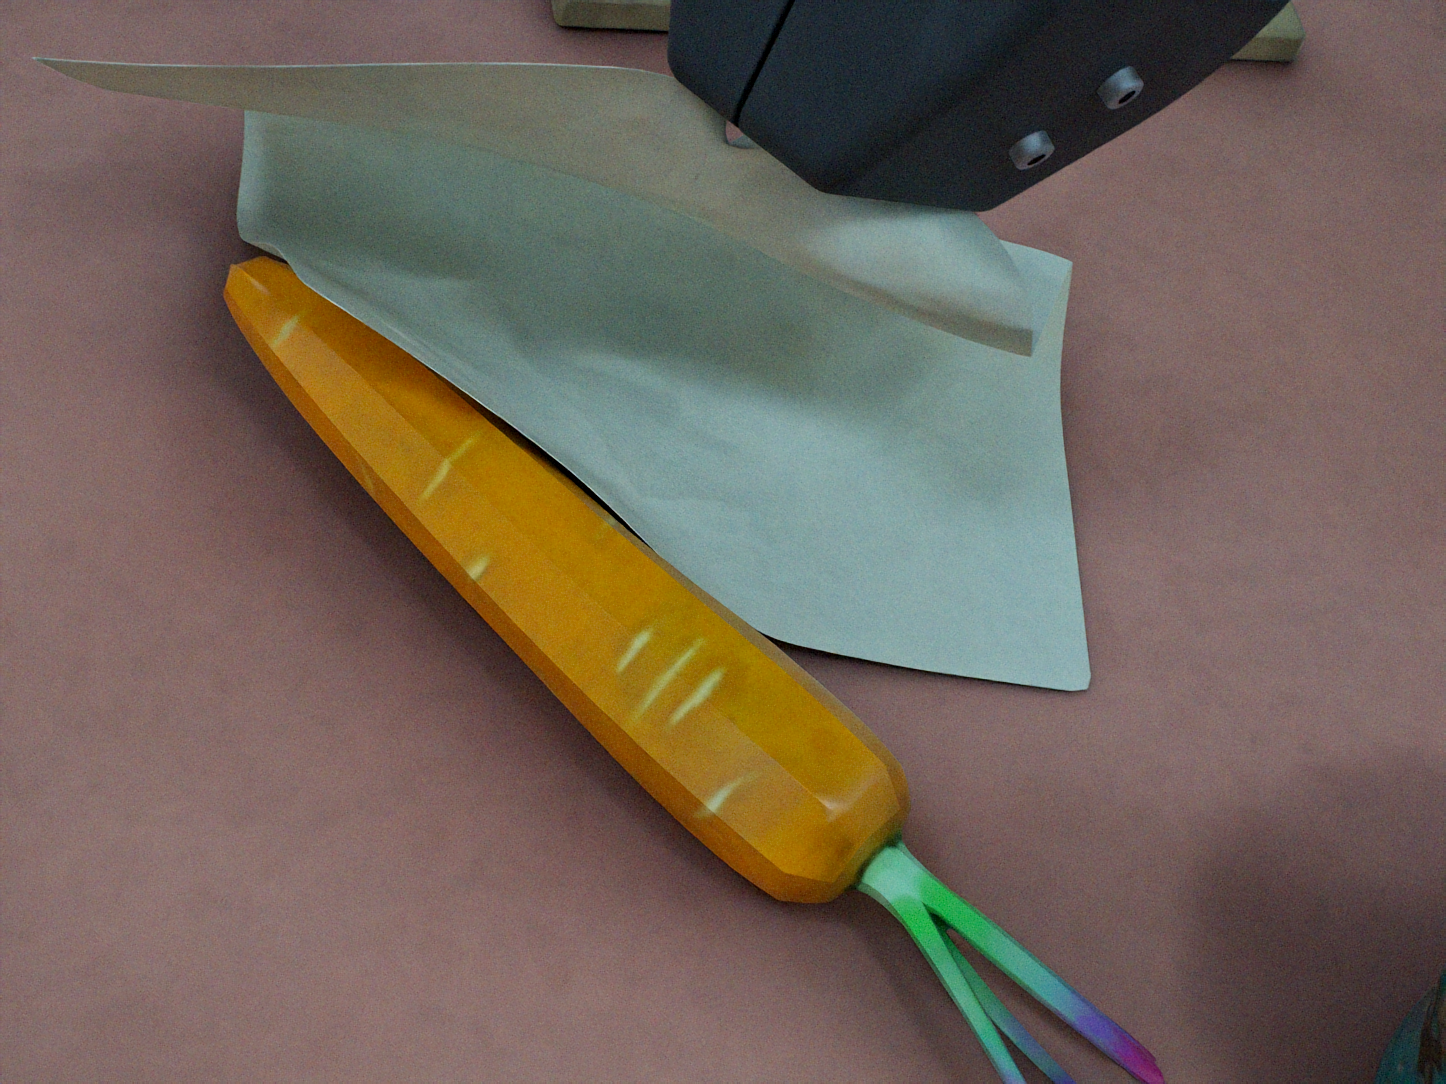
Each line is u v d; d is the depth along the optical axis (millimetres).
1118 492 453
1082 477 453
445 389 396
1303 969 397
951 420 454
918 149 339
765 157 364
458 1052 360
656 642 374
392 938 368
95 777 375
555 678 381
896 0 326
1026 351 395
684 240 462
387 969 365
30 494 406
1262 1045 386
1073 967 388
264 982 360
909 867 372
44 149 453
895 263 380
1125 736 418
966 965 373
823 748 369
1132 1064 350
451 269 453
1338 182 519
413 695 396
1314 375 481
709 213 381
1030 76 333
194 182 456
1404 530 461
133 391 423
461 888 376
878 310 463
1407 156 529
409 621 405
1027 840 402
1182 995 388
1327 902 406
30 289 432
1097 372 471
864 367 458
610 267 460
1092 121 368
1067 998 357
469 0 502
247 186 455
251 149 458
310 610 402
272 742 385
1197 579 443
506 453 390
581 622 377
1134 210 501
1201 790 414
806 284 463
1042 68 333
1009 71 326
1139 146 514
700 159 366
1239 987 392
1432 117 539
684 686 371
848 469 442
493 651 404
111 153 456
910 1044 374
